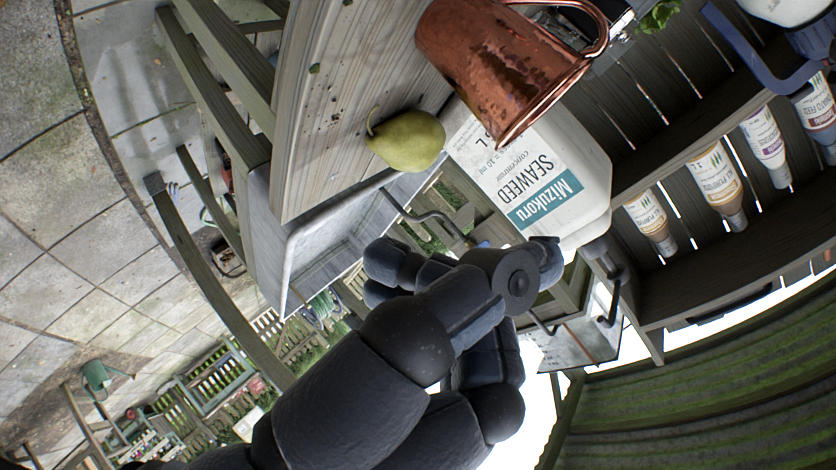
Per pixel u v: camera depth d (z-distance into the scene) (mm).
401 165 268
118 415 1798
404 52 181
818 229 191
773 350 525
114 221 758
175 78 624
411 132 249
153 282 1275
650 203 444
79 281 692
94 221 652
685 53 347
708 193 368
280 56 198
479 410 57
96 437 800
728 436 490
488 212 816
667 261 582
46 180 368
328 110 179
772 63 177
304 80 140
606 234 326
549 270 72
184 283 1622
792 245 243
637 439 872
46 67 207
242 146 376
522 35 133
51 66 219
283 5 628
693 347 937
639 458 767
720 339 822
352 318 1440
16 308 340
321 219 374
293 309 889
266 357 795
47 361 573
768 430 350
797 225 246
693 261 496
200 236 1433
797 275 317
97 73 365
